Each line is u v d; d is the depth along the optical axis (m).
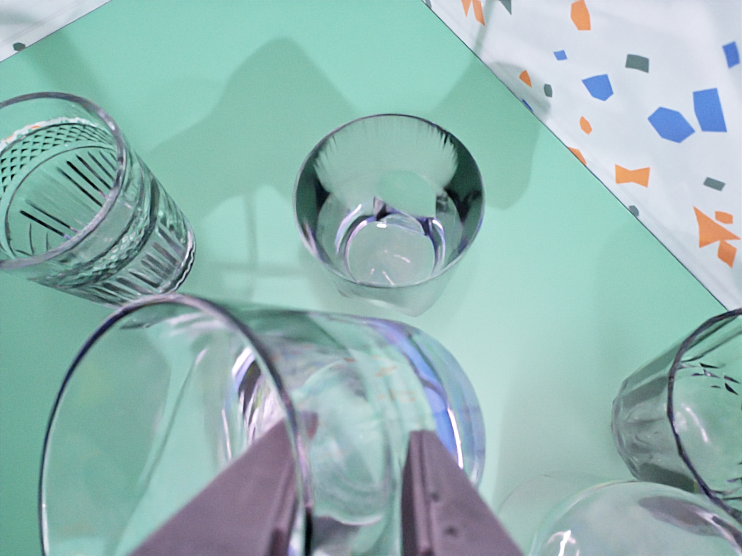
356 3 0.375
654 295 0.299
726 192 0.248
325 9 0.375
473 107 0.344
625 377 0.286
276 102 0.352
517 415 0.282
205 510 0.078
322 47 0.364
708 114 0.231
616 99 0.272
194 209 0.330
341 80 0.355
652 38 0.232
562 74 0.295
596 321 0.296
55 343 0.306
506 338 0.295
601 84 0.274
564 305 0.300
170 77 0.362
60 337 0.307
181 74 0.363
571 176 0.325
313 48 0.364
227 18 0.376
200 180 0.336
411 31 0.365
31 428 0.292
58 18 0.374
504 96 0.345
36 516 0.277
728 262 0.273
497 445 0.278
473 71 0.352
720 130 0.230
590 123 0.300
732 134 0.226
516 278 0.306
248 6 0.379
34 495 0.281
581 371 0.288
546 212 0.318
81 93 0.361
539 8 0.280
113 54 0.371
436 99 0.347
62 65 0.370
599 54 0.263
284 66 0.361
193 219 0.327
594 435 0.277
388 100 0.348
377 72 0.356
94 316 0.310
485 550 0.078
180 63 0.366
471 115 0.342
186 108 0.354
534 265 0.308
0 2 0.344
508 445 0.278
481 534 0.082
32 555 0.271
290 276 0.313
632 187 0.302
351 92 0.352
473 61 0.355
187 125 0.349
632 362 0.288
